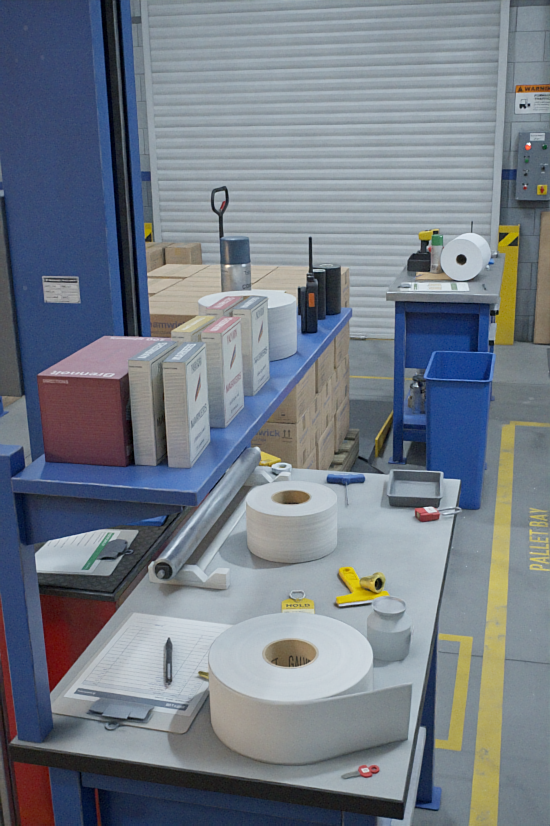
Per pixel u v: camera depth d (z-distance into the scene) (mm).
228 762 1370
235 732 1378
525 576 3803
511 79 6946
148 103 7543
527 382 6404
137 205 2850
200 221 7762
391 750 1387
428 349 4867
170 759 1379
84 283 2710
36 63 2554
